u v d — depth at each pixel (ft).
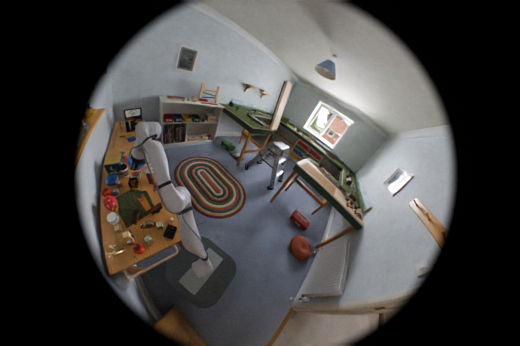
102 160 1.722
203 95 5.794
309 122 11.689
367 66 2.492
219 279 2.110
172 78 3.869
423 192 1.730
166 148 5.450
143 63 2.426
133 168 1.224
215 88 5.981
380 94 3.407
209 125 7.670
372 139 7.919
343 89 5.880
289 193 7.616
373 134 7.753
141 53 2.075
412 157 2.923
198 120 5.914
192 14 2.096
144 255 1.279
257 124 6.417
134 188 1.954
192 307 1.759
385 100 3.475
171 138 5.376
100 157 1.618
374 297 1.165
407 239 1.490
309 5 1.322
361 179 7.327
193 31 2.765
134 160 1.188
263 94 8.802
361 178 7.461
